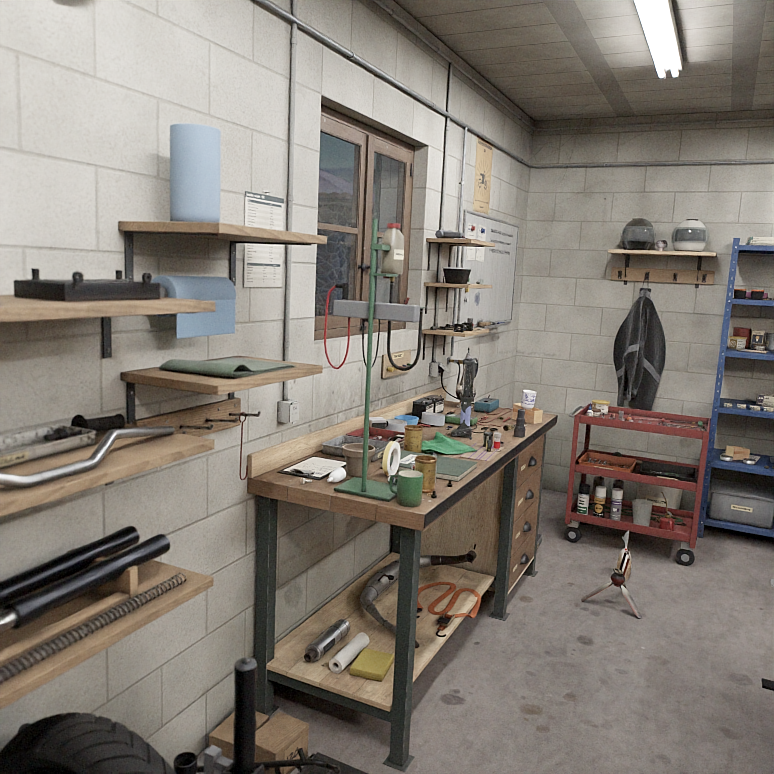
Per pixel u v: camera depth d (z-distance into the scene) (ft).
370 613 9.095
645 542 14.112
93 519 5.780
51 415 5.300
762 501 14.057
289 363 6.832
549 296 16.714
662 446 16.012
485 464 8.642
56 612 4.955
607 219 15.923
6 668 4.231
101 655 6.027
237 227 5.409
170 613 6.771
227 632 7.650
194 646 7.160
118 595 5.070
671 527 13.180
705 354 15.378
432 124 11.109
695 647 10.111
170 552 6.674
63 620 4.687
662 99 13.886
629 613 11.054
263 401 7.778
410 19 9.999
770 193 14.462
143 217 5.904
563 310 16.610
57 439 5.089
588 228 16.129
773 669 9.625
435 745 7.749
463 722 8.170
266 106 7.241
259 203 7.289
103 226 5.541
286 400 8.073
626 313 15.995
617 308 16.068
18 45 4.736
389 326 7.195
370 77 9.141
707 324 15.286
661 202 15.386
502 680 9.056
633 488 16.412
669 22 9.388
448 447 9.300
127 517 6.121
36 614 4.458
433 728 8.037
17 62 4.743
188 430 6.605
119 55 5.496
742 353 13.751
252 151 7.116
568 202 16.252
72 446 4.942
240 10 6.715
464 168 12.356
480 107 13.006
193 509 6.907
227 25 6.574
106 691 6.126
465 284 11.253
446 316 12.620
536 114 15.670
